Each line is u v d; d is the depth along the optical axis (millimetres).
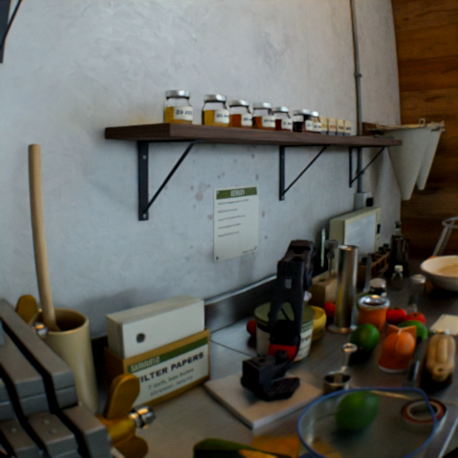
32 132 666
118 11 822
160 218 877
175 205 914
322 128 1277
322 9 1540
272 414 527
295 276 705
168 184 902
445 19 2064
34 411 207
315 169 1411
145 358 573
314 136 995
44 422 197
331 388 587
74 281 700
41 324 403
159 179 884
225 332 920
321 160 1448
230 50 1094
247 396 590
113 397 239
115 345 571
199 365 661
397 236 1307
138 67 858
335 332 881
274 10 1274
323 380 605
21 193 640
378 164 1912
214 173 1018
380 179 1929
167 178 788
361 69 1804
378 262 1326
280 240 1225
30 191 592
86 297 714
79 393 498
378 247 1429
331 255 1128
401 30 2261
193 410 561
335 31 1615
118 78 817
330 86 1538
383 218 1958
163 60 913
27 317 389
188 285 924
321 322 862
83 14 757
